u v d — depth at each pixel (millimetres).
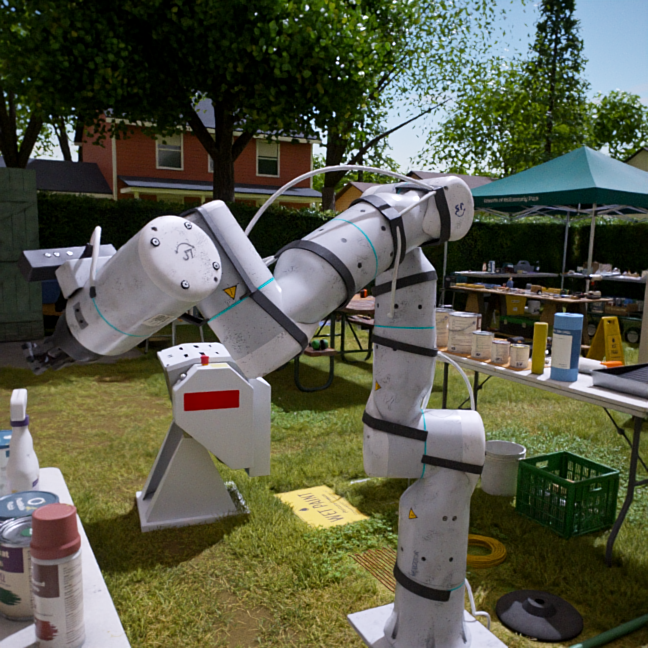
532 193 9456
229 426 2826
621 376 2724
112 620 968
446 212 963
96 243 734
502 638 2168
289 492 3340
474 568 2625
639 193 8947
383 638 1166
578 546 2730
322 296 817
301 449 4025
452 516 1084
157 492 2920
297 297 793
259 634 2157
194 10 8298
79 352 803
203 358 2796
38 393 5184
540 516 2999
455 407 5010
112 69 8139
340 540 2747
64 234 8434
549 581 2480
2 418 4482
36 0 7691
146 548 2704
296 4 7796
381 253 891
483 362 3109
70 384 5509
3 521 1090
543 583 2509
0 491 1388
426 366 1073
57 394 5201
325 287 819
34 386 5431
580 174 9461
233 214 9591
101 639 922
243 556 2674
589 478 2886
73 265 746
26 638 920
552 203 9136
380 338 1072
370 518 3041
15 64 8212
